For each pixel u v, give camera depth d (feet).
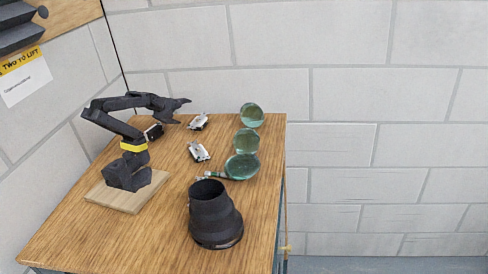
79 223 2.220
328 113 3.564
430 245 4.852
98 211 2.319
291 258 5.335
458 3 2.651
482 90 3.140
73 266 1.895
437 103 3.309
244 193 2.394
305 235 4.996
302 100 3.504
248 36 3.123
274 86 3.439
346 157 3.916
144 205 2.350
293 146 3.905
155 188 2.450
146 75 3.528
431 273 4.780
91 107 2.104
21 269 2.096
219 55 3.283
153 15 3.081
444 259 4.968
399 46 2.986
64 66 2.584
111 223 2.207
